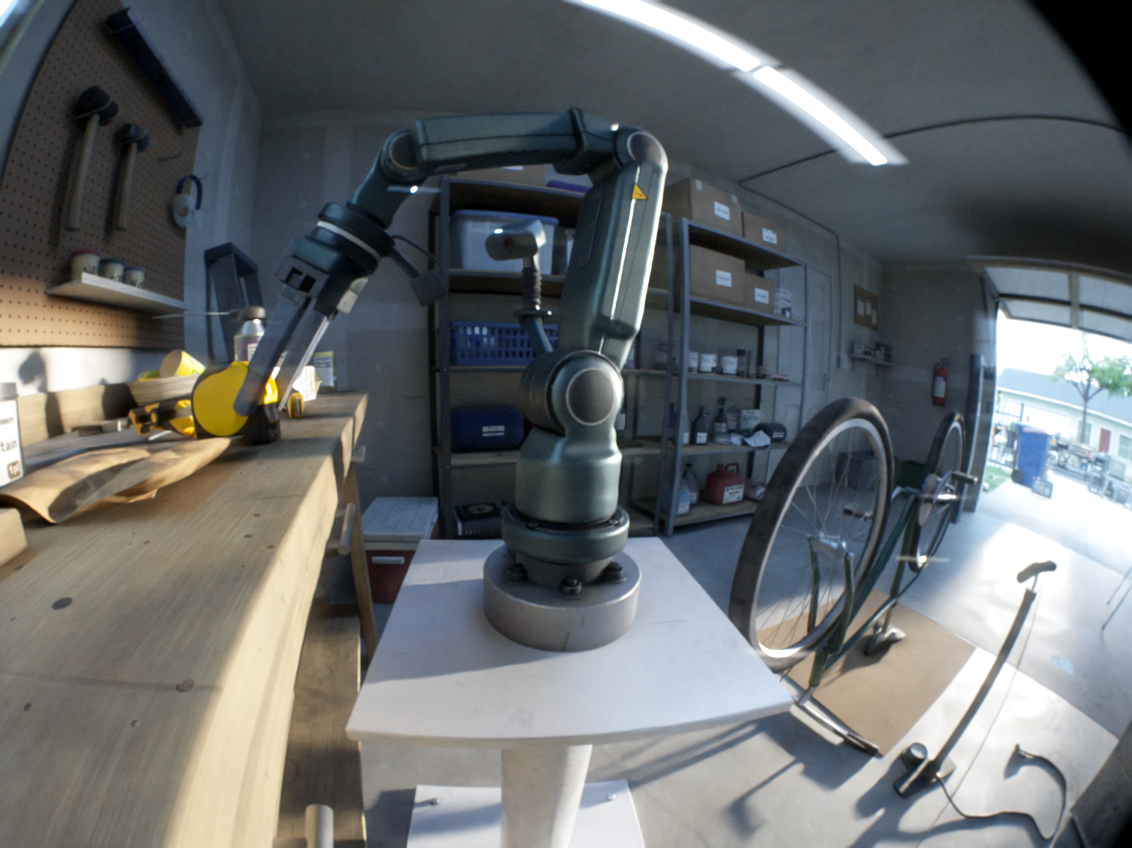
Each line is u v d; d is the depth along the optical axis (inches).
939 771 21.04
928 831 15.76
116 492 5.43
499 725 9.82
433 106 67.08
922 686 34.07
